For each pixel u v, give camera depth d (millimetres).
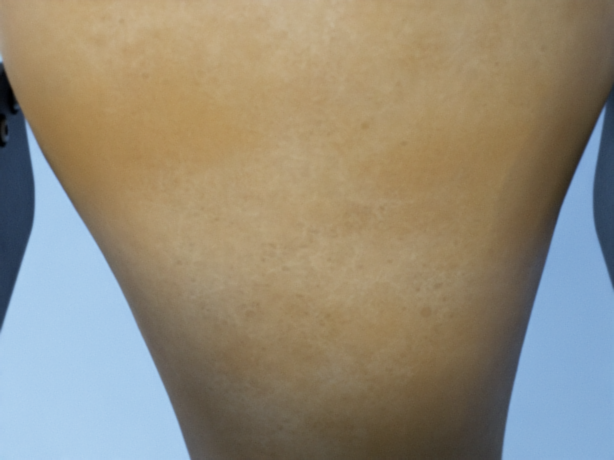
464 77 109
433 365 126
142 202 118
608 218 141
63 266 446
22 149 142
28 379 424
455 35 107
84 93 114
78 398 421
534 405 419
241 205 113
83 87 113
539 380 424
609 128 140
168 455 411
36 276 444
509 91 112
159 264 122
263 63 106
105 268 446
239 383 126
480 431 135
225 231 116
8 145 136
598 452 411
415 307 121
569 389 422
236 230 115
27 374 425
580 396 421
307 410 126
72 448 412
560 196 131
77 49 112
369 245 115
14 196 139
